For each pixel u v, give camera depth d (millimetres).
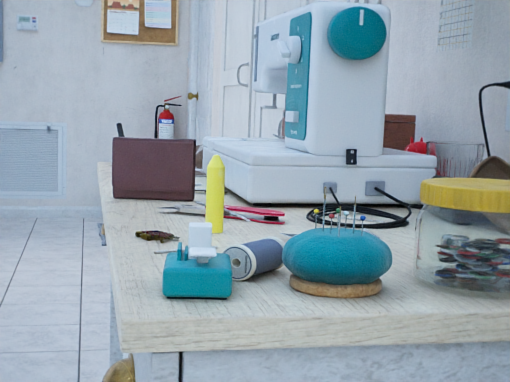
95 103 5245
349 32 958
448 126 1469
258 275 607
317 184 1005
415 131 1616
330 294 542
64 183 5277
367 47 965
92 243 4402
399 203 998
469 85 1390
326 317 502
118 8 5171
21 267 3731
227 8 3746
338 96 994
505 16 1273
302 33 1018
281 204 1039
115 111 5277
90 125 5259
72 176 5284
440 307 527
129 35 5211
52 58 5150
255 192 991
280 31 1140
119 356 1675
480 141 1349
